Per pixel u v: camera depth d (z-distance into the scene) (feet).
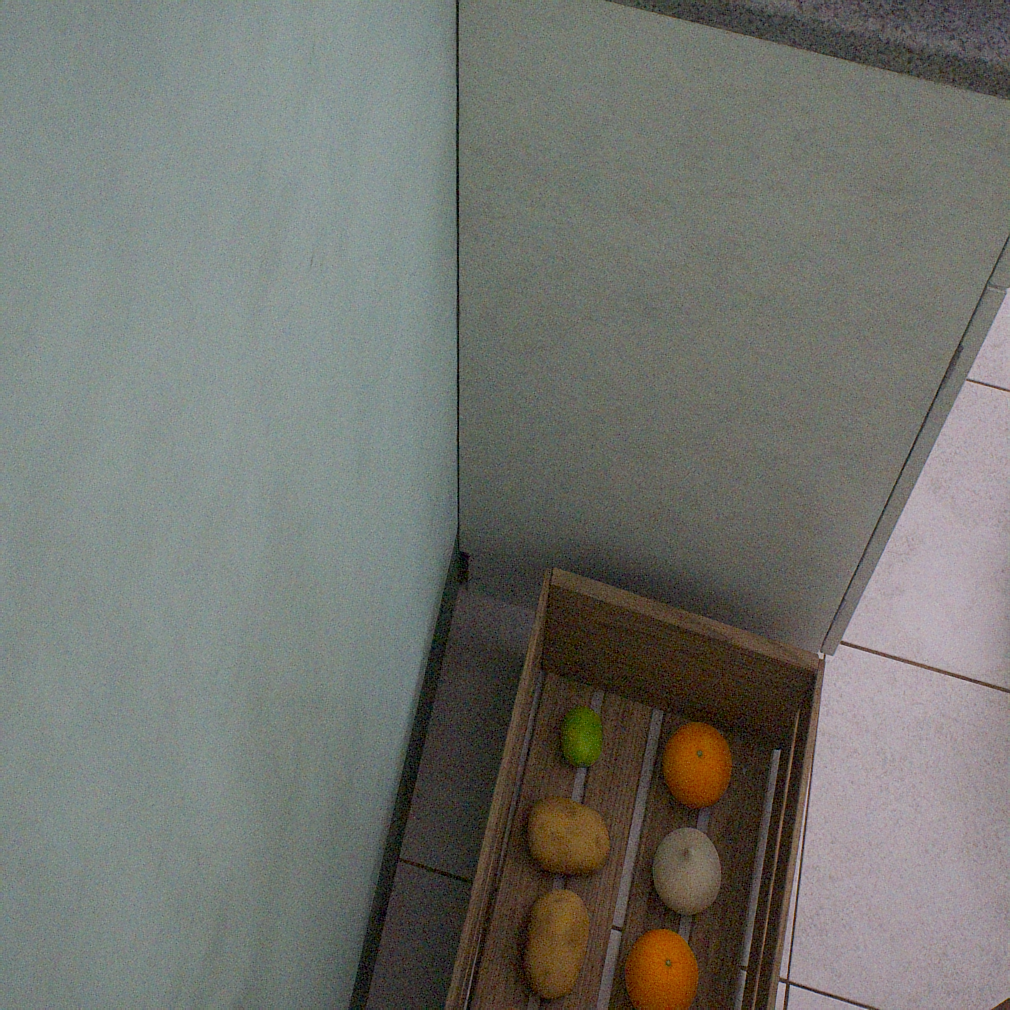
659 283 3.827
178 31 1.600
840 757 5.324
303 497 2.628
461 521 5.120
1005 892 5.139
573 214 3.711
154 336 1.697
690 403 4.201
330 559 2.977
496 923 5.046
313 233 2.357
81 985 1.855
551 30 3.256
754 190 3.467
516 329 4.157
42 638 1.521
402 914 5.081
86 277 1.467
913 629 5.524
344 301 2.677
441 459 4.416
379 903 4.829
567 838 4.998
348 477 3.013
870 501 4.332
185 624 2.030
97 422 1.567
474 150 3.628
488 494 4.922
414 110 3.018
